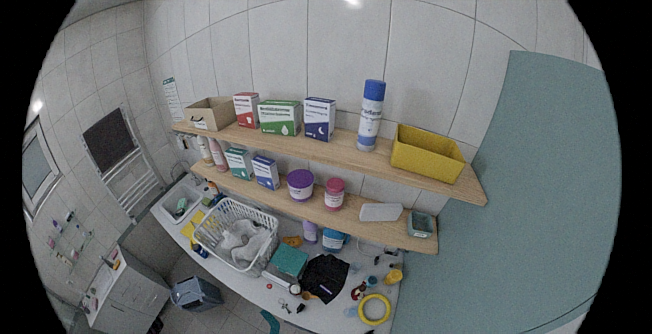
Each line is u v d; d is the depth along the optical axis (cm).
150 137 102.8
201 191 127.1
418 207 67.7
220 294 130.7
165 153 123.6
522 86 18.0
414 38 32.6
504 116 27.6
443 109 41.4
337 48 42.6
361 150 47.9
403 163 40.2
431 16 26.1
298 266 73.8
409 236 59.2
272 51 49.2
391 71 41.5
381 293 73.5
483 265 25.8
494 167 32.0
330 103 43.1
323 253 93.6
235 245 79.5
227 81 63.2
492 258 23.6
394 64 39.8
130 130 77.1
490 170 33.8
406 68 39.1
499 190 28.3
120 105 63.5
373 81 35.4
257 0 36.5
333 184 63.1
